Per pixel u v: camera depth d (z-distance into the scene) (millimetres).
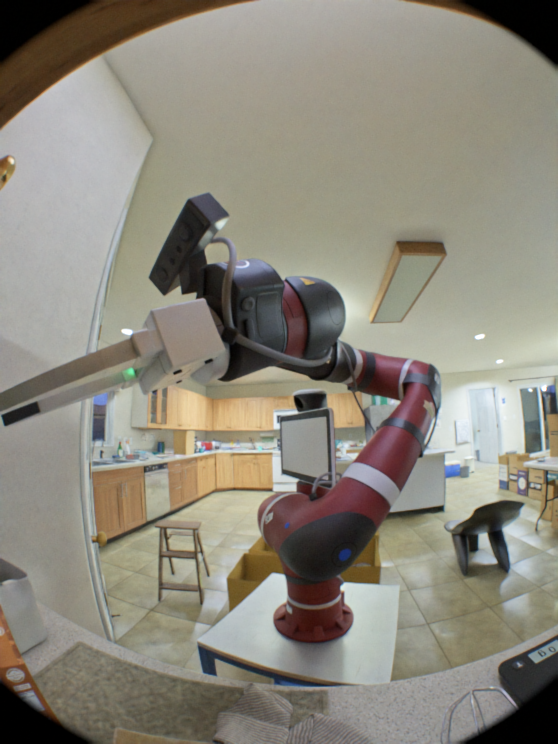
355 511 376
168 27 368
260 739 115
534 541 1535
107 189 650
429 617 1116
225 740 103
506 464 3370
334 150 977
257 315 214
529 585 1007
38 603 288
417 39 387
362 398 6262
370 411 5327
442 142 828
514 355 4461
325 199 1298
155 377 186
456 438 5660
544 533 1581
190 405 5257
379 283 2178
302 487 582
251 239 1637
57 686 121
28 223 399
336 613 488
